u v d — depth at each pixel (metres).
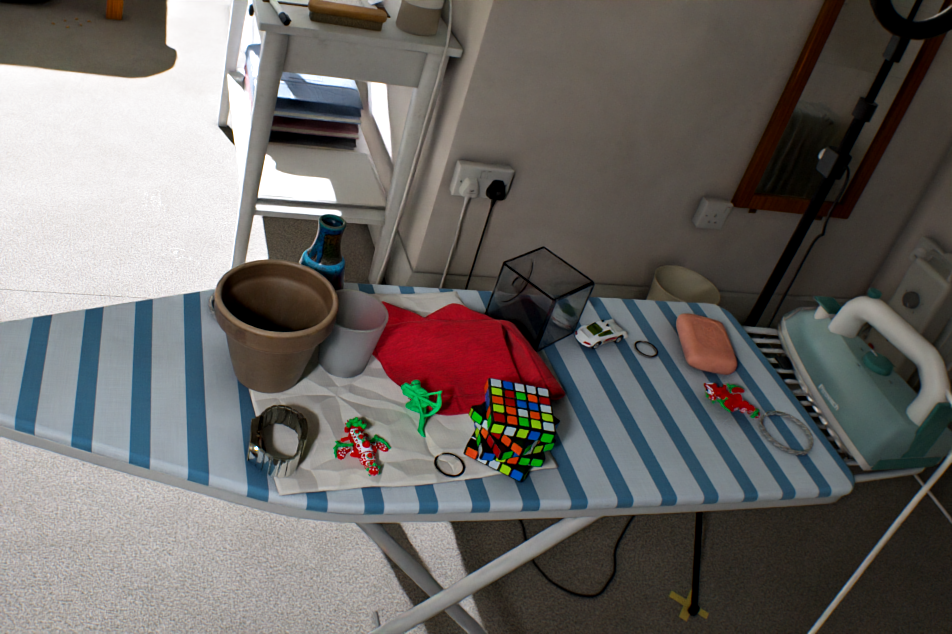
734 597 1.831
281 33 2.010
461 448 0.836
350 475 0.778
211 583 1.611
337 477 0.773
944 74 2.330
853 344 1.035
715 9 2.085
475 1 2.076
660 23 2.081
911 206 2.603
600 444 0.883
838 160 1.480
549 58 2.082
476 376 0.908
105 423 0.768
